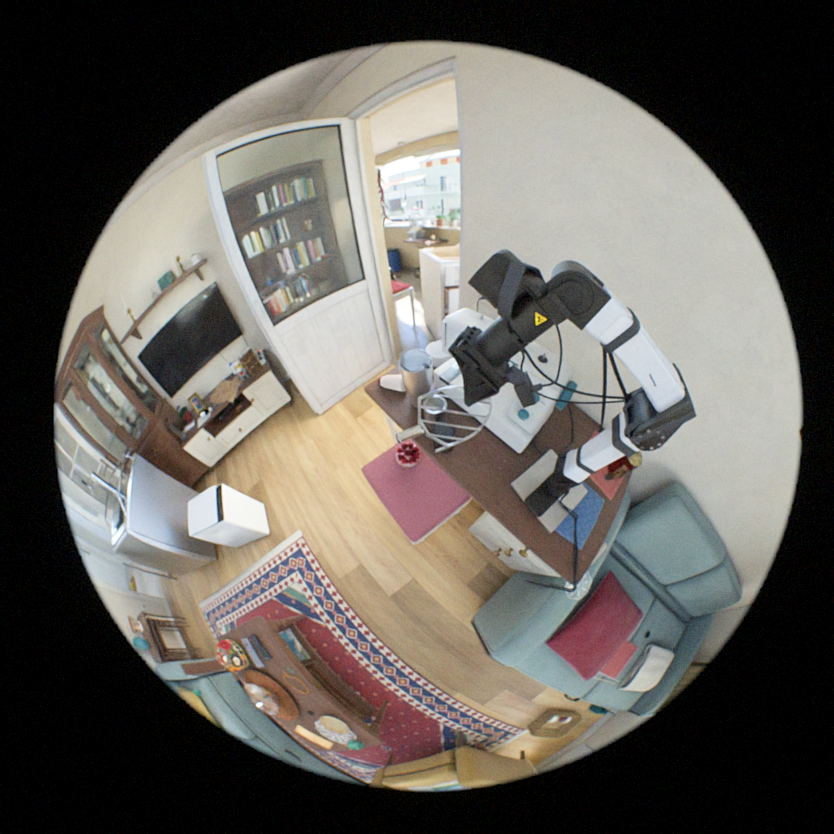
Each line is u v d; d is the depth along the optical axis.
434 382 0.777
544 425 0.631
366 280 1.283
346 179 0.674
